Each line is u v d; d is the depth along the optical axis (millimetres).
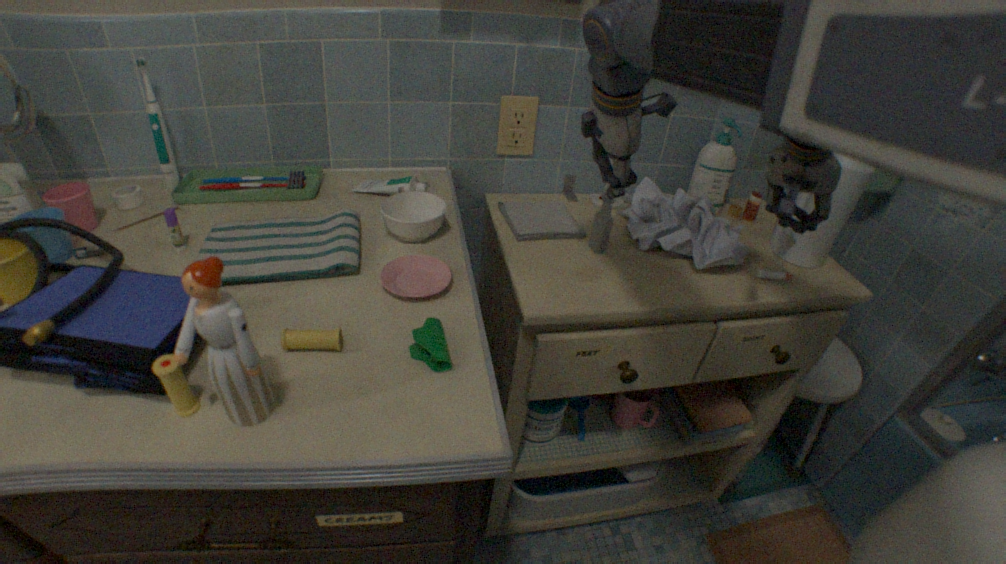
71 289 448
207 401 426
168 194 762
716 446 1012
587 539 1158
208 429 400
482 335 537
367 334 525
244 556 503
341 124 824
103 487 367
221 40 703
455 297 590
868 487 1122
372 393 457
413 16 736
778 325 757
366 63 769
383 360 495
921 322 995
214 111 769
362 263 635
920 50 176
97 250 595
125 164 790
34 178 771
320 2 703
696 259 747
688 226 828
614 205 920
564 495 1029
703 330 728
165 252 620
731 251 773
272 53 732
